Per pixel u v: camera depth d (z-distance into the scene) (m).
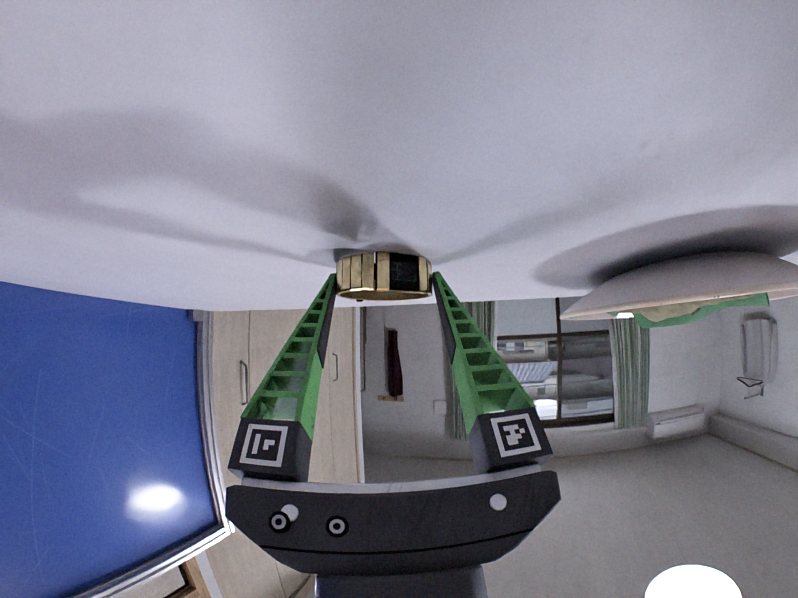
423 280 0.181
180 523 0.391
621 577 0.885
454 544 0.062
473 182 0.091
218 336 0.901
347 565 0.056
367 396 3.462
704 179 0.067
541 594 0.954
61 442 0.208
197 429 0.521
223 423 0.862
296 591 0.941
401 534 0.065
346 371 1.894
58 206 0.061
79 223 0.080
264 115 0.054
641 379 2.554
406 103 0.055
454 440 3.012
